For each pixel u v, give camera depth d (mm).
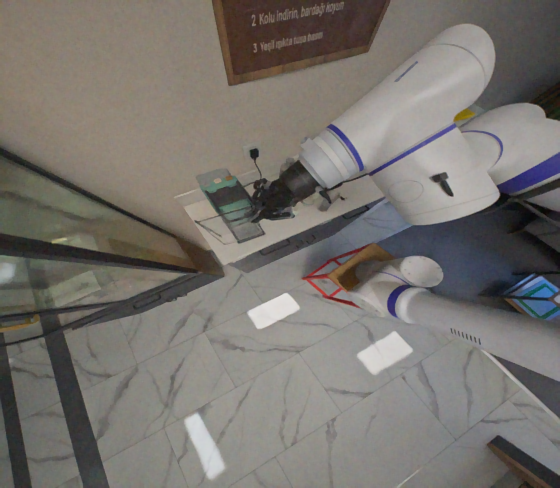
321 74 504
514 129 204
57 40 272
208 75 394
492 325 325
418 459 1111
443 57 152
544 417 1198
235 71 406
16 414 1167
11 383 1230
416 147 187
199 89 411
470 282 1542
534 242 1698
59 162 427
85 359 1290
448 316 386
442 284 1531
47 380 1239
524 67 962
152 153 506
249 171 755
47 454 1097
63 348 1314
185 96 412
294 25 375
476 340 341
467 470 1095
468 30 142
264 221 751
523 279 1422
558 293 1108
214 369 1277
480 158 190
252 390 1233
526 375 1285
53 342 1328
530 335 285
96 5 259
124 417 1169
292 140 708
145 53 323
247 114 521
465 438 1152
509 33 674
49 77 302
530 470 971
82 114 364
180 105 425
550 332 275
